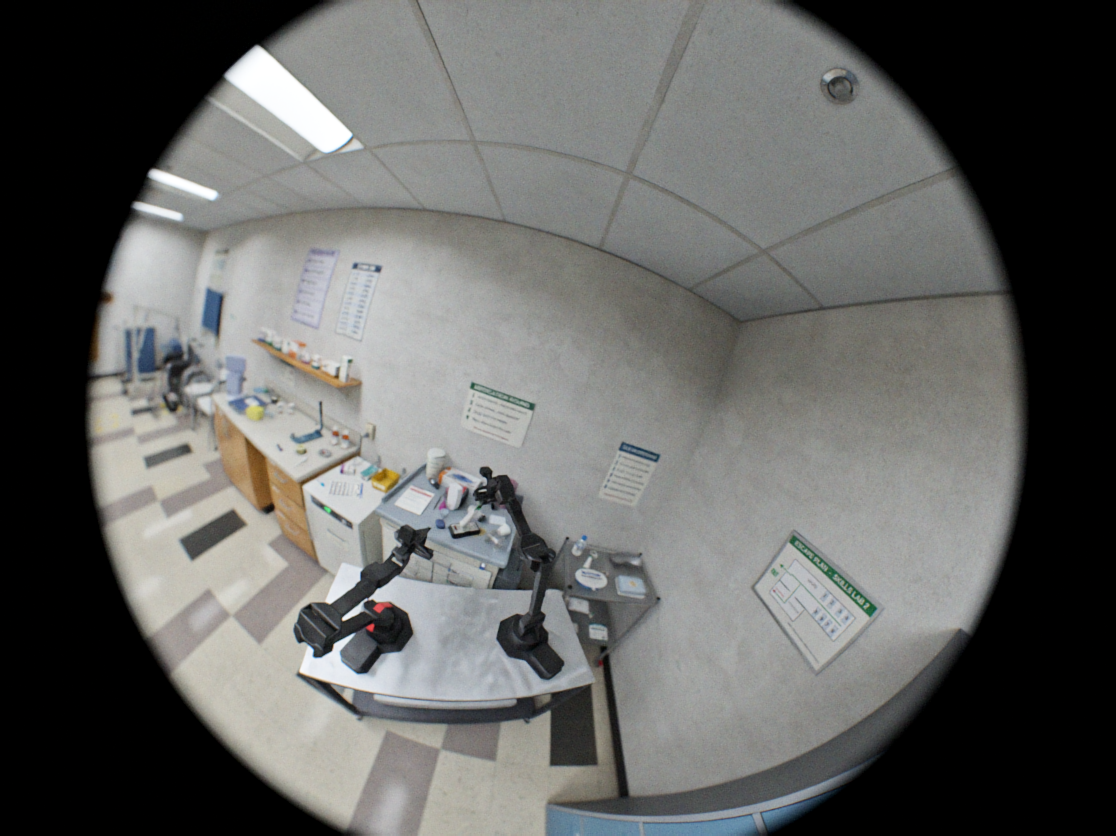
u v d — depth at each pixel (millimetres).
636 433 1465
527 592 924
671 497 1552
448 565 982
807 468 649
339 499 1015
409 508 1021
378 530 1177
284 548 1003
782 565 581
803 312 789
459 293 1299
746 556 778
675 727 478
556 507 1571
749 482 942
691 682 613
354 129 383
